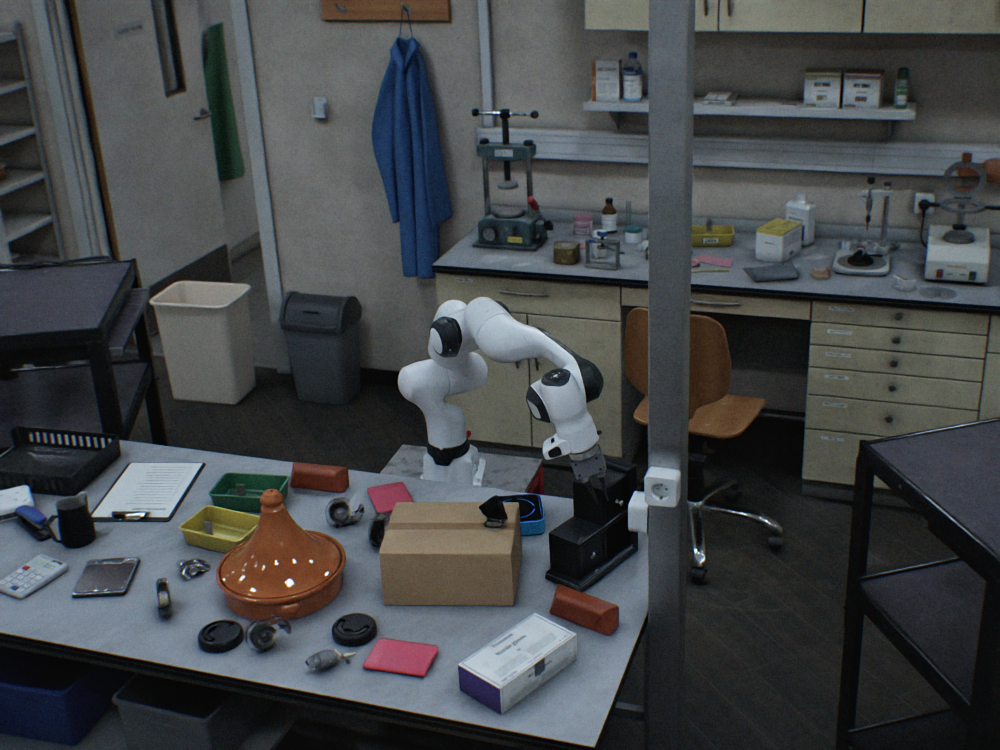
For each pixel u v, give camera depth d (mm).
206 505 3311
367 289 5745
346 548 3085
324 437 5427
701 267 4680
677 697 2801
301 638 2751
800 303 4440
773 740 3552
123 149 6232
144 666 2711
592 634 2720
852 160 4753
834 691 3736
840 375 4498
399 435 5414
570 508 3217
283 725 3352
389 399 5756
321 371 5667
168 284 6697
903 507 4688
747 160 4883
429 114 5231
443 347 3103
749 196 4998
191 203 6819
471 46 5125
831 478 4670
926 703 3669
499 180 5320
